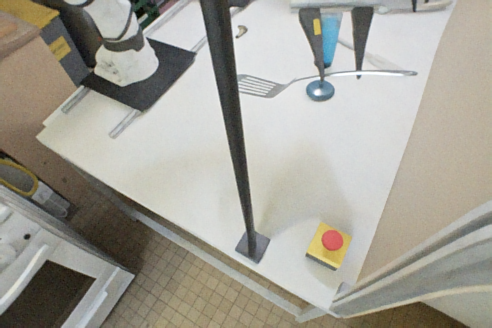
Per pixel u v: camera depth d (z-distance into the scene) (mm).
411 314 1180
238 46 1004
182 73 955
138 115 872
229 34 184
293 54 958
